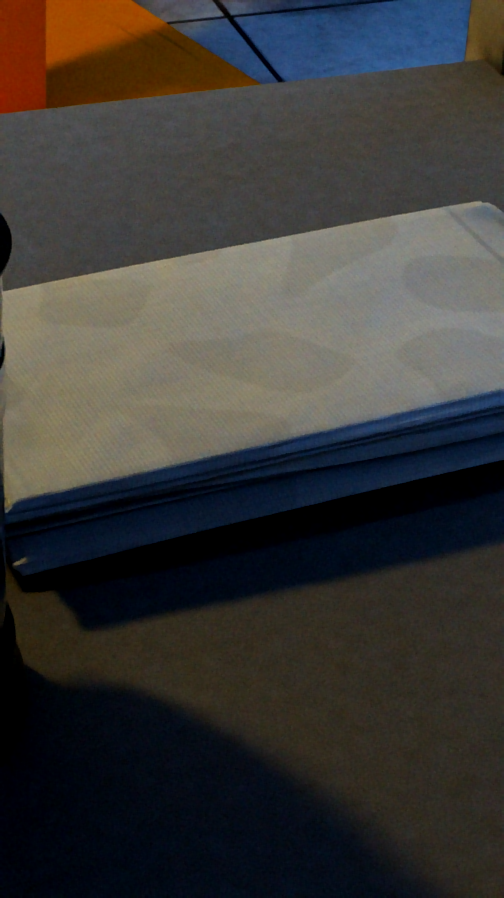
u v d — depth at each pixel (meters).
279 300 0.742
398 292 0.750
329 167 0.875
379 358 0.717
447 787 0.602
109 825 0.584
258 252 0.766
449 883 0.574
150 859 0.575
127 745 0.608
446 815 0.593
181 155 0.876
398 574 0.674
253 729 0.616
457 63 0.954
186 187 0.856
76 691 0.625
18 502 0.651
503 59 0.943
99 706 0.620
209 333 0.725
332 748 0.612
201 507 0.684
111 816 0.587
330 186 0.863
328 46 1.926
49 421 0.682
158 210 0.841
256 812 0.591
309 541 0.684
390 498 0.704
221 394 0.697
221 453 0.672
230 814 0.589
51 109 0.901
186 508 0.683
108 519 0.676
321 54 1.913
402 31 1.958
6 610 0.608
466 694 0.632
